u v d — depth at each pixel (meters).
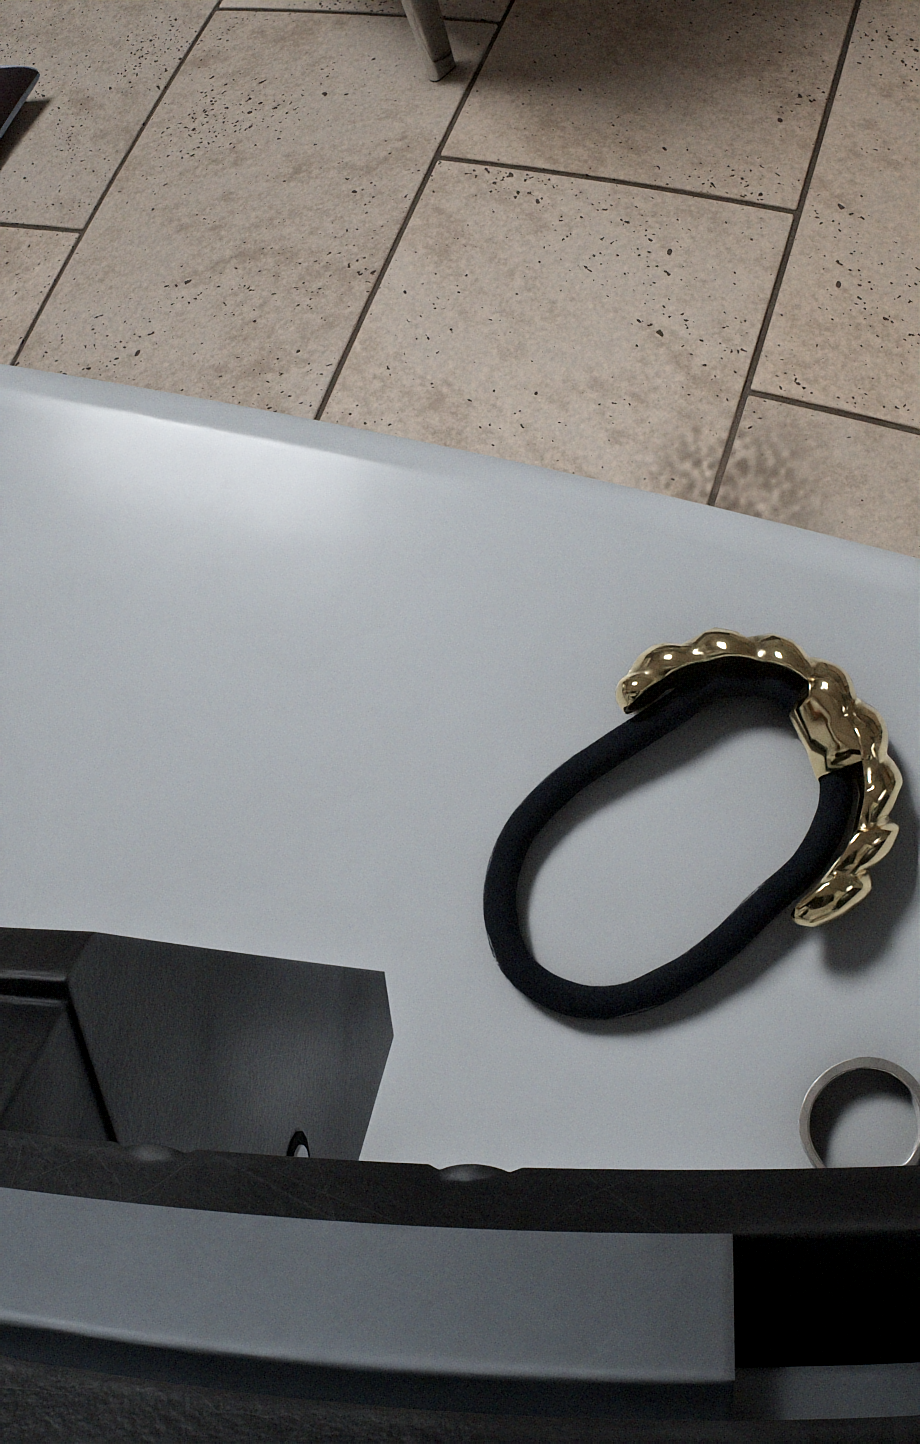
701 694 0.212
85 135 1.497
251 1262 0.055
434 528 0.241
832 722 0.201
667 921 0.210
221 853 0.232
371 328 1.295
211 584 0.249
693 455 1.169
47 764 0.246
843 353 1.166
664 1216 0.056
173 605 0.250
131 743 0.243
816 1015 0.200
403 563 0.241
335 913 0.224
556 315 1.249
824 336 1.175
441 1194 0.058
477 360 1.253
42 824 0.242
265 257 1.358
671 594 0.227
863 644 0.216
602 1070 0.205
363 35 1.438
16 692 0.253
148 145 1.461
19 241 1.463
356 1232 0.056
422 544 0.241
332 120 1.402
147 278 1.390
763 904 0.200
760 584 0.223
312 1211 0.058
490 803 0.223
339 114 1.402
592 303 1.244
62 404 0.273
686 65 1.314
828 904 0.193
